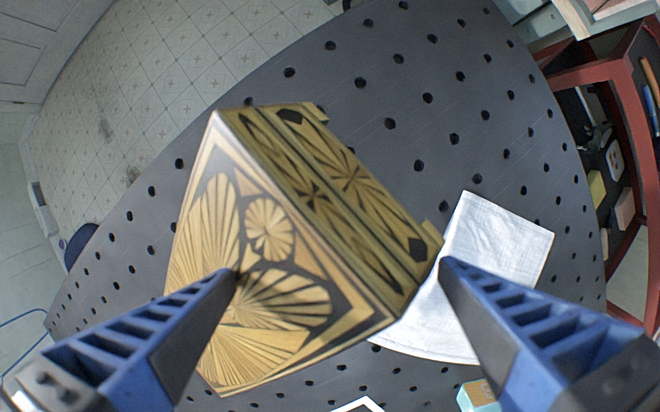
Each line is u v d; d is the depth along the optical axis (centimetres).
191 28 100.1
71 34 85.4
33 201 99.6
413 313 31.0
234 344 12.6
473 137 29.2
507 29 27.0
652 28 18.9
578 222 30.4
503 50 27.5
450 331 32.3
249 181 8.4
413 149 29.4
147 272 31.6
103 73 101.9
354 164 10.9
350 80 28.5
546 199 30.0
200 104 105.2
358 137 29.3
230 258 10.2
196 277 12.5
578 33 19.2
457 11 27.0
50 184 109.8
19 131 93.1
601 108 53.5
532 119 28.7
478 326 6.0
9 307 55.3
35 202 99.7
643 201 56.7
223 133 8.6
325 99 28.8
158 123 106.1
